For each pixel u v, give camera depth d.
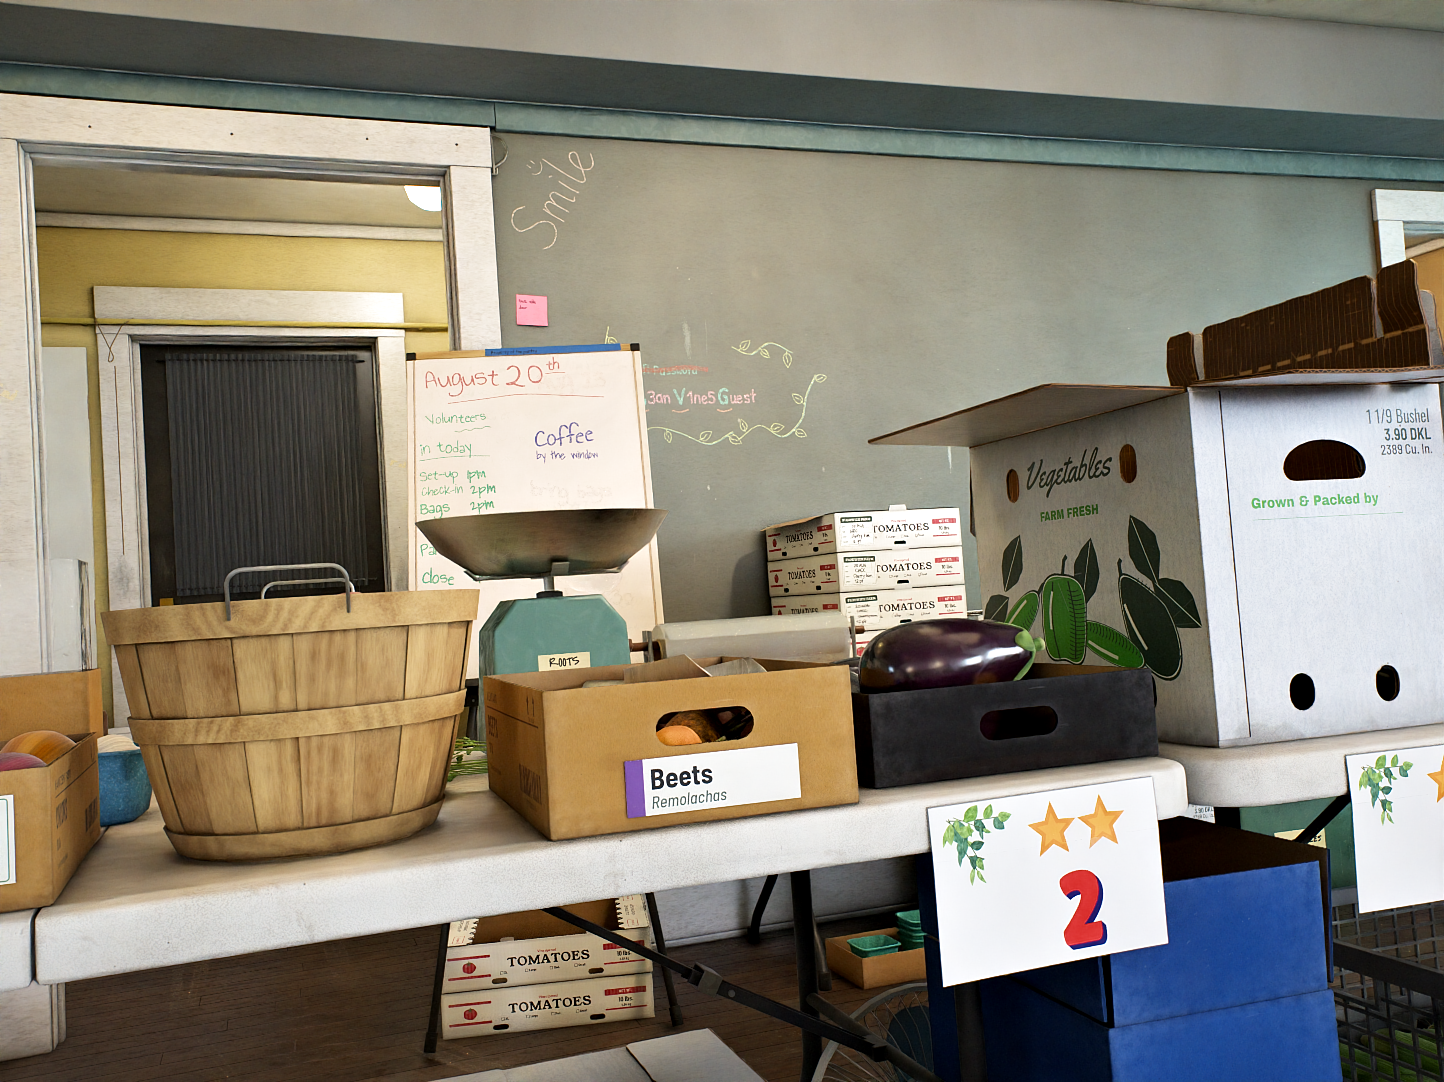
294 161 3.201
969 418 1.336
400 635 0.947
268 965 3.465
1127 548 1.288
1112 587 1.313
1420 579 1.274
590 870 0.924
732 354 3.550
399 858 0.907
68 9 2.759
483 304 3.308
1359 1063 1.613
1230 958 1.116
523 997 2.773
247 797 0.917
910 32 3.440
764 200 3.615
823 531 3.146
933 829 1.015
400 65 3.116
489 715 1.202
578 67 3.189
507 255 3.359
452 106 3.316
